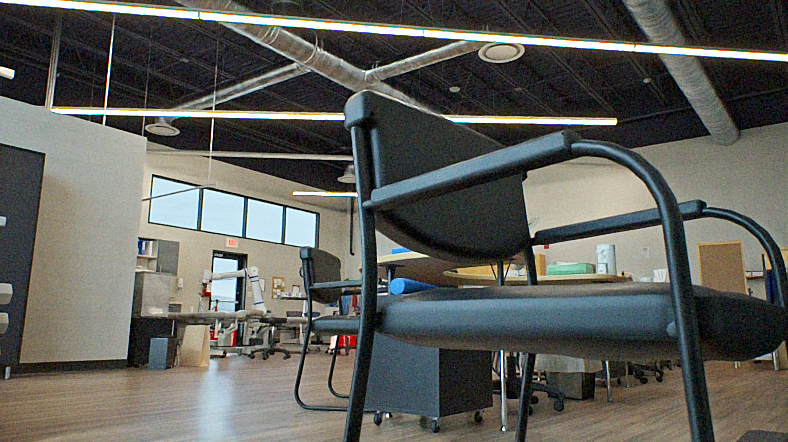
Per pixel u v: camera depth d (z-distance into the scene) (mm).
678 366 7147
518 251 1326
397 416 2758
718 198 11230
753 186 10916
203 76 12277
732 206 11070
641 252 11918
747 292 8725
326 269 3319
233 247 13616
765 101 11013
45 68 10048
